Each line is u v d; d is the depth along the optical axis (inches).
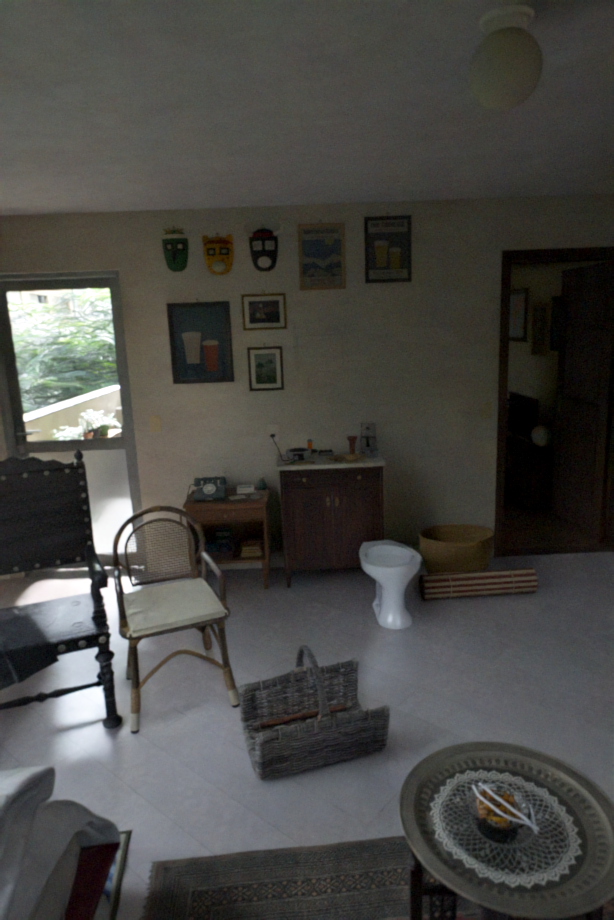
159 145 102.79
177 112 87.59
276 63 72.58
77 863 64.78
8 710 114.60
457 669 122.36
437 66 75.21
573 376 197.39
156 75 74.66
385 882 76.11
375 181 134.95
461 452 172.51
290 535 159.78
